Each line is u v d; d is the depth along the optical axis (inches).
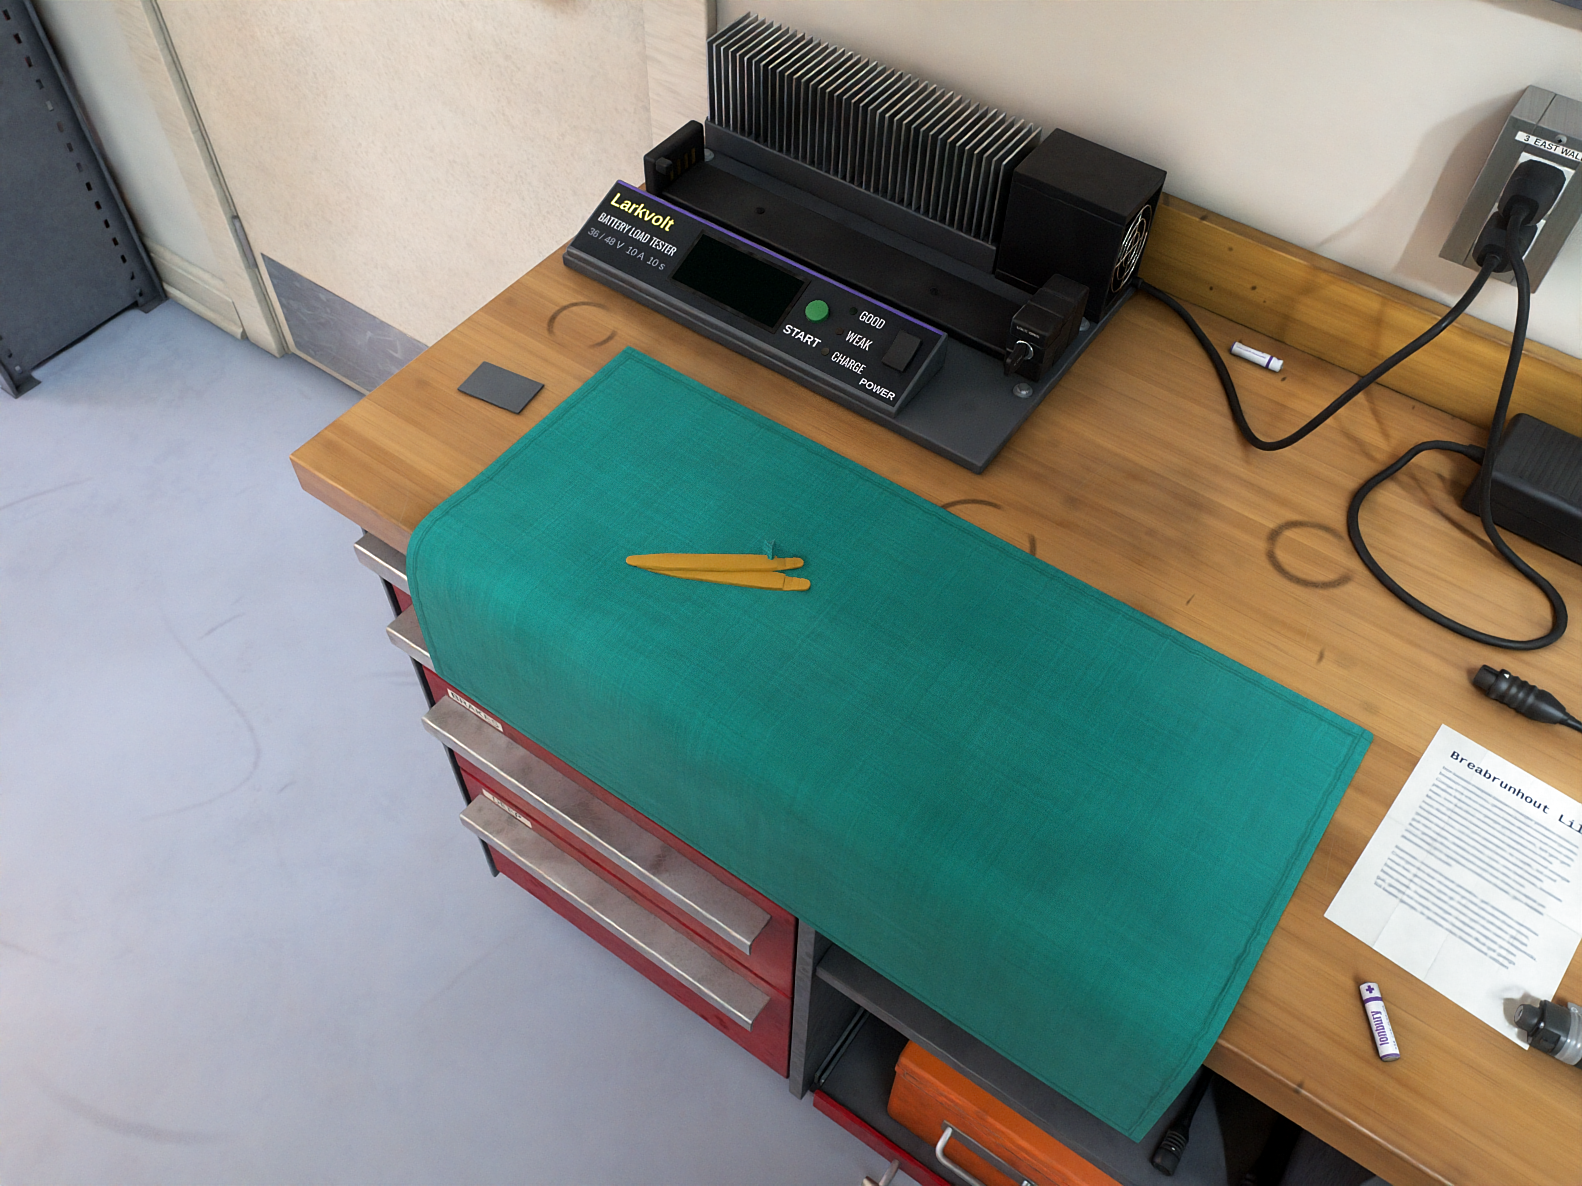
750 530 37.91
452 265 72.30
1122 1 39.59
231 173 80.33
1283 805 32.91
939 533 38.01
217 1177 60.29
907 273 43.58
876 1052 58.85
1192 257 43.14
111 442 87.62
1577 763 33.87
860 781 32.88
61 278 89.25
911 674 35.05
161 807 71.51
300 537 83.06
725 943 50.67
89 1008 64.84
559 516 38.09
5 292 86.40
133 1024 64.41
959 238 44.08
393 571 41.12
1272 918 31.08
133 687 76.10
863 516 38.34
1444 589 37.21
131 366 91.99
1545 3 33.09
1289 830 32.49
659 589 36.56
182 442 87.75
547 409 40.76
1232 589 37.06
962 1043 44.97
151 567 81.38
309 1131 61.58
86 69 82.34
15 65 79.95
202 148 79.46
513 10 55.79
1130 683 35.02
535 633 36.13
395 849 70.31
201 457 86.97
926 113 42.69
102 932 67.19
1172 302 43.40
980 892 31.35
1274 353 42.98
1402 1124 28.35
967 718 34.25
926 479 39.33
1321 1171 37.59
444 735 49.67
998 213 42.80
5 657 77.16
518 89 59.04
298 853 70.05
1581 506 36.68
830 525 38.11
